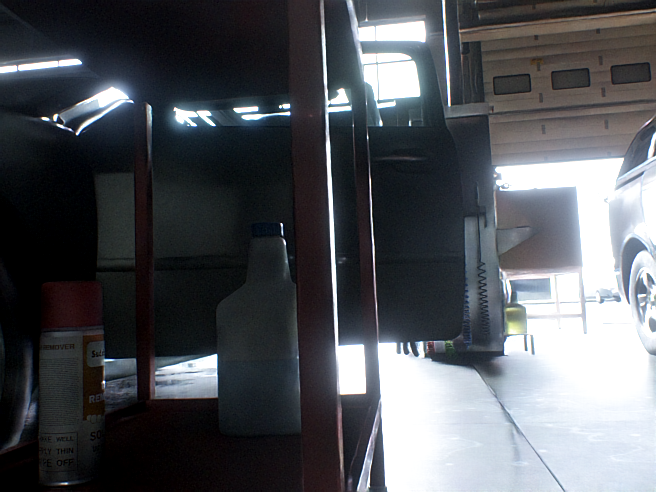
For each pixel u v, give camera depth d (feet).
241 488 1.953
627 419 6.680
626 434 5.972
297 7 1.422
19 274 4.815
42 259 4.681
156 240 5.593
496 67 33.858
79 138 5.578
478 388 9.494
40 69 23.753
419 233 6.169
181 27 2.736
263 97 3.885
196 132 6.049
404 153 6.406
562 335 21.393
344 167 6.137
